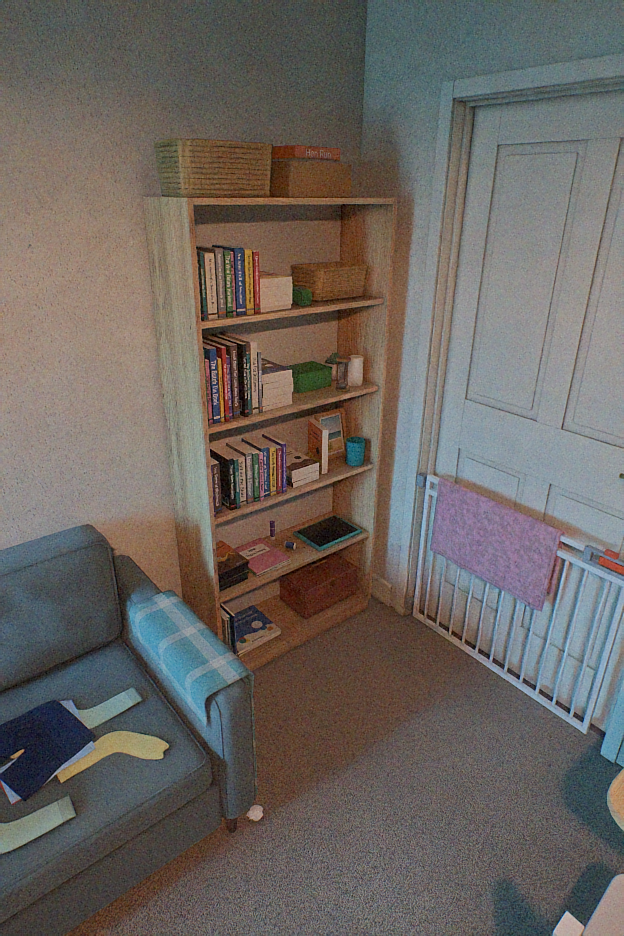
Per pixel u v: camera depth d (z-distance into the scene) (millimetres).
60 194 1630
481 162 1929
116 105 1642
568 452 1955
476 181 1961
